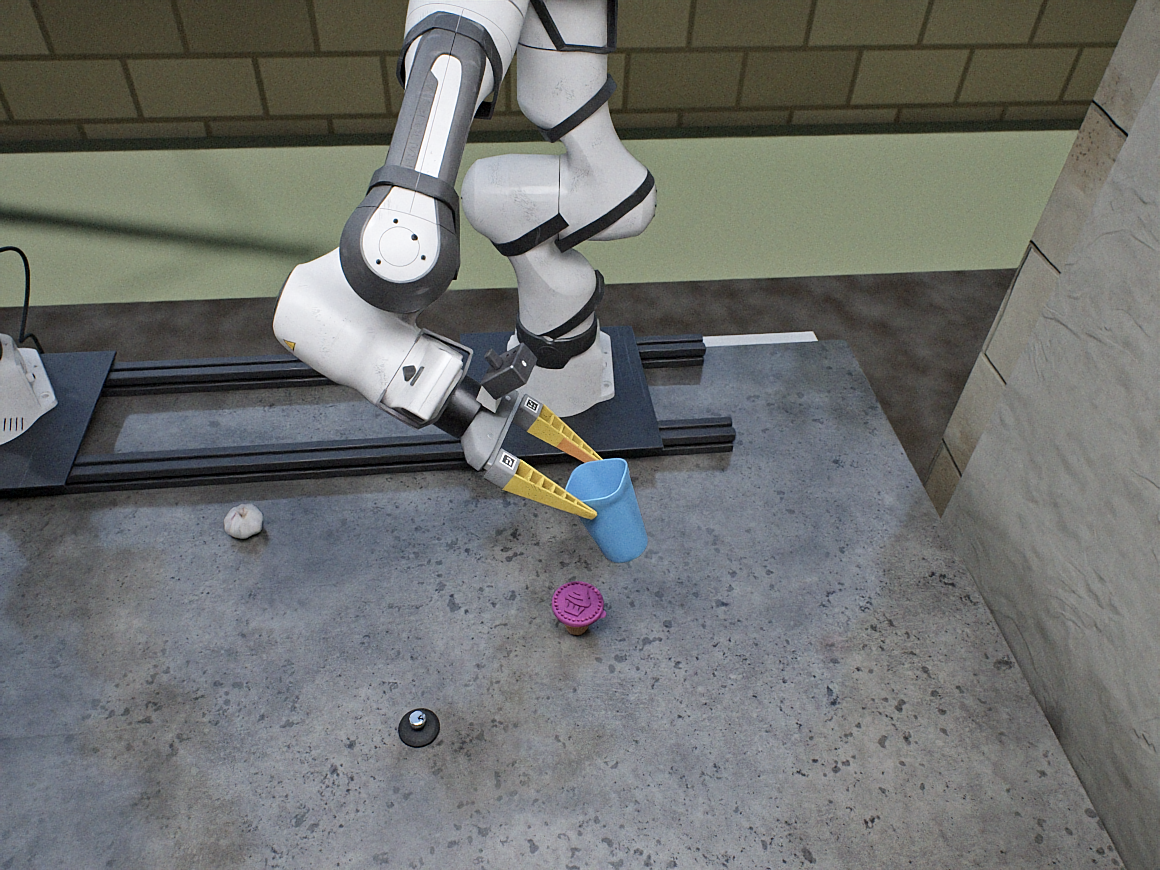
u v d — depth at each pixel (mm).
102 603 1155
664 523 1281
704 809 988
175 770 1001
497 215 1142
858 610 1184
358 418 1416
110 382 1411
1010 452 1881
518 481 861
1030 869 953
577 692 1085
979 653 1143
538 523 1273
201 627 1134
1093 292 1600
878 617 1177
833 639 1151
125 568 1195
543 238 1161
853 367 1545
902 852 962
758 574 1221
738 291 3071
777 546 1257
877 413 1463
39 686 1069
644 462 1366
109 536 1233
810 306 3022
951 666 1128
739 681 1103
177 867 928
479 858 944
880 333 2927
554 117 1072
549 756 1026
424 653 1117
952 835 977
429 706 1066
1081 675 1690
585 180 1118
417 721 1024
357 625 1143
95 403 1355
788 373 1528
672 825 975
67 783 987
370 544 1237
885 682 1109
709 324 2933
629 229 1163
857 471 1367
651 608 1176
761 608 1181
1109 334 1565
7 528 1237
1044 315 1743
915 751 1045
